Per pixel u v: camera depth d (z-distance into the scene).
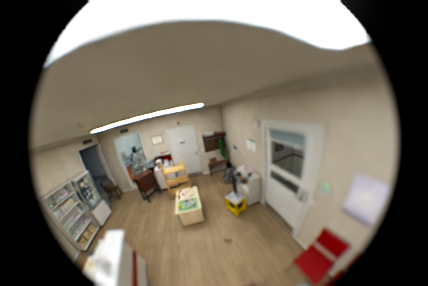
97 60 0.229
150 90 0.767
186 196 2.704
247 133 2.703
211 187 3.713
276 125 1.711
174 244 1.815
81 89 0.333
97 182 3.435
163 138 3.927
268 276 1.013
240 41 0.348
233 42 0.353
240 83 1.113
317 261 0.750
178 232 2.119
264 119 1.968
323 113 0.917
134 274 0.857
